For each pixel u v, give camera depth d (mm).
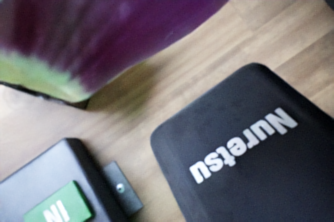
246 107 136
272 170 115
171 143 143
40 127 342
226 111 139
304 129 119
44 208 291
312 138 115
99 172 329
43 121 342
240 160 123
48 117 342
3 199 307
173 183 133
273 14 319
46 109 343
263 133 125
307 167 110
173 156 139
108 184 323
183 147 139
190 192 125
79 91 60
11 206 304
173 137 145
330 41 309
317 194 105
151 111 327
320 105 305
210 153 131
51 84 58
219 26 325
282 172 113
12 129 346
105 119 333
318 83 307
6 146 345
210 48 324
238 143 127
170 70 328
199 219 118
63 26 51
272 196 110
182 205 126
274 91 134
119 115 331
